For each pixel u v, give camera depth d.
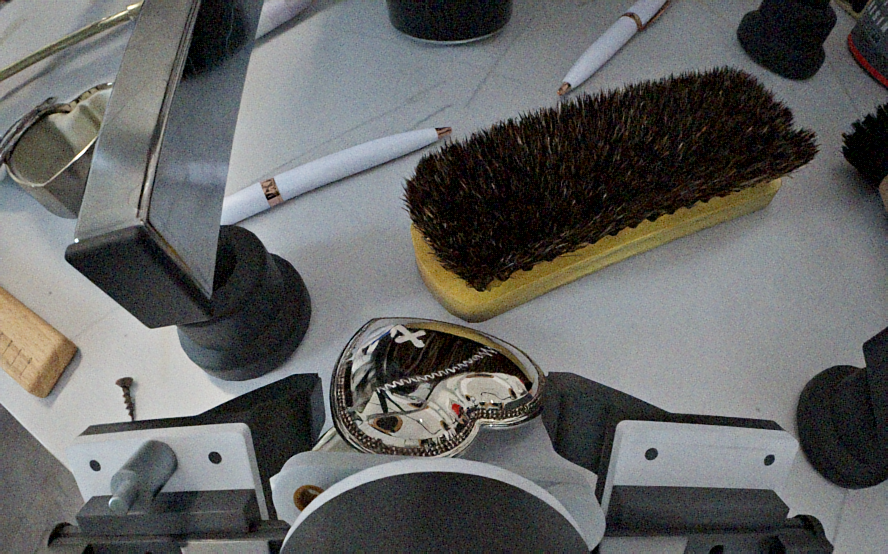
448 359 0.164
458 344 0.169
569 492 0.082
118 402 0.191
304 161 0.196
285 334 0.175
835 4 0.203
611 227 0.158
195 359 0.176
